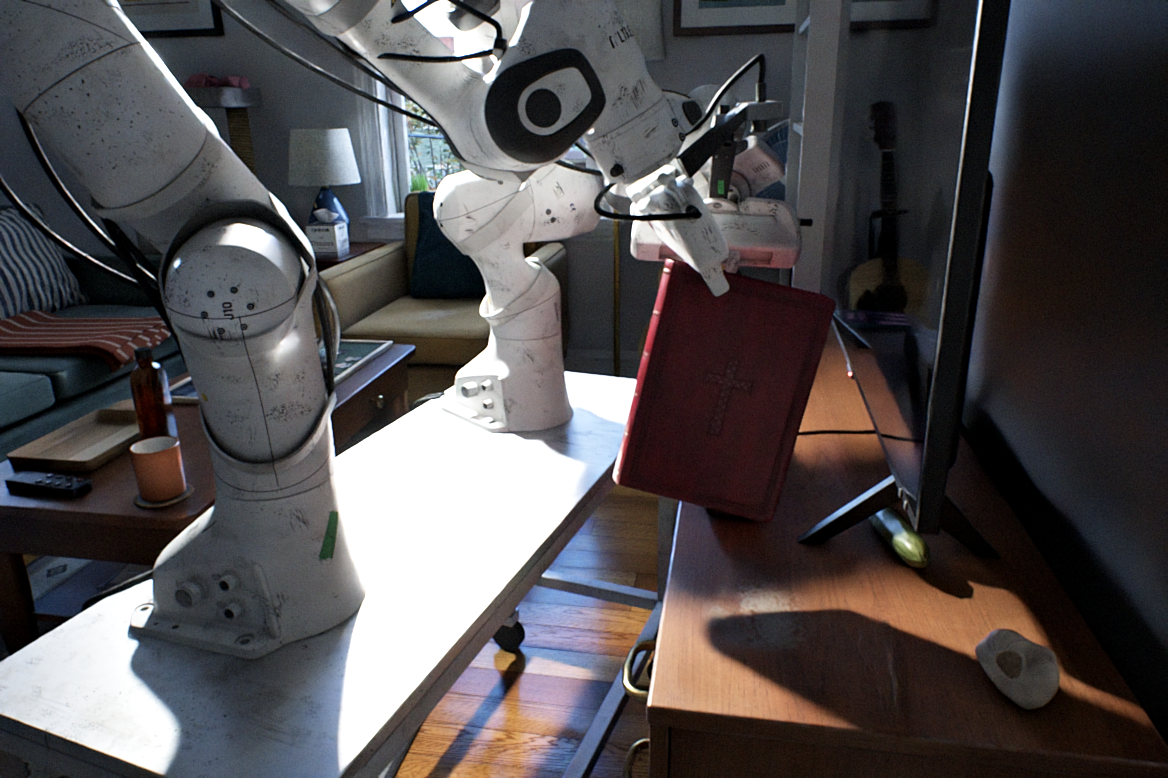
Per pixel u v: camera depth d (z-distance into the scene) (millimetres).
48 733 667
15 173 3656
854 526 1035
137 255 704
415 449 1203
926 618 850
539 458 1164
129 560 1531
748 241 969
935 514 826
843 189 1520
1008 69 1433
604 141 775
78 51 609
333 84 3264
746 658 794
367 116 3267
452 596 841
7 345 2454
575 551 2150
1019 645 728
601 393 1418
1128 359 956
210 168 684
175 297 617
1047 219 1224
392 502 1043
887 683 757
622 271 3284
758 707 730
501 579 869
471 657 806
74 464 1614
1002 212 1433
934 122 825
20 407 2206
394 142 3381
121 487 1557
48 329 2639
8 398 2169
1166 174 888
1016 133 1378
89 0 621
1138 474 922
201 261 614
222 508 760
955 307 760
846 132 1511
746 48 2945
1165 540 859
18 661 755
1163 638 855
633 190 869
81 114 619
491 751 1491
